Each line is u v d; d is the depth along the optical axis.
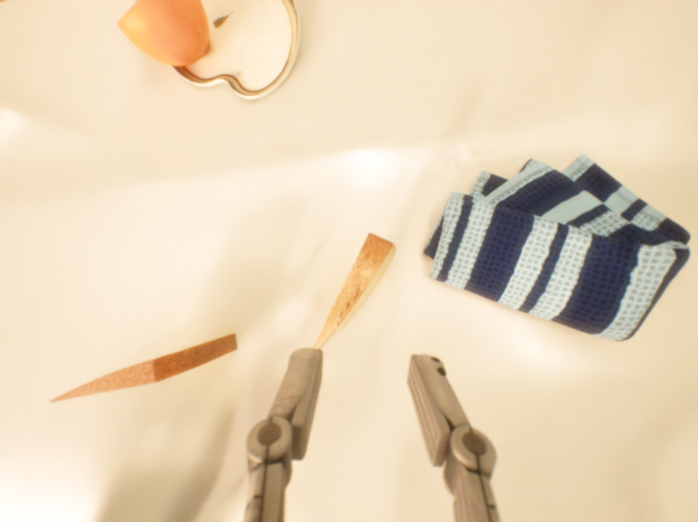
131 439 0.334
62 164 0.386
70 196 0.379
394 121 0.317
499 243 0.254
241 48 0.350
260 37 0.347
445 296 0.292
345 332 0.305
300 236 0.323
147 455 0.329
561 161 0.285
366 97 0.325
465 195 0.286
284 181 0.332
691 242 0.262
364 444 0.291
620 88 0.283
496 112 0.300
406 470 0.283
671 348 0.257
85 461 0.340
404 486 0.282
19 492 0.351
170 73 0.371
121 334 0.348
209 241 0.341
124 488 0.329
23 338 0.371
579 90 0.289
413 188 0.307
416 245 0.301
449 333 0.288
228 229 0.338
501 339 0.279
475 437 0.072
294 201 0.328
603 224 0.249
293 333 0.314
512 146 0.294
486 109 0.302
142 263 0.353
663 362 0.257
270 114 0.343
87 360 0.353
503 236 0.251
